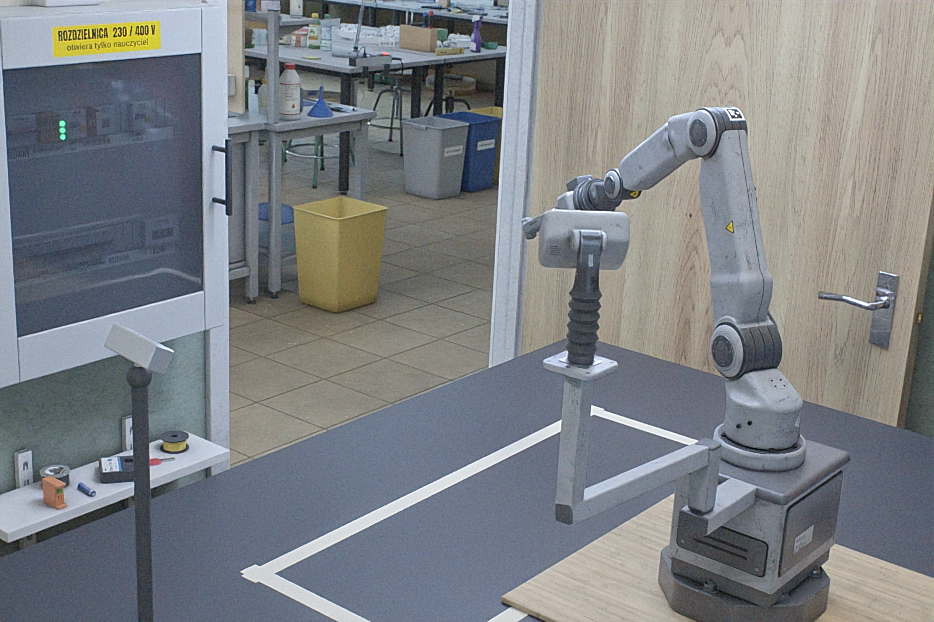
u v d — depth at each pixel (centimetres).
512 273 341.6
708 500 166.7
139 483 151.3
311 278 576.6
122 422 245.6
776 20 274.8
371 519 211.2
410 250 674.4
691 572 185.7
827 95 270.3
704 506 166.7
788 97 276.3
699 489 166.6
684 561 186.0
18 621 178.3
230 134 548.9
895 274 267.7
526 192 335.0
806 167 276.5
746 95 282.8
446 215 747.2
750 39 279.7
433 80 865.2
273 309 574.5
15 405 227.1
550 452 239.2
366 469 228.7
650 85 298.8
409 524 210.2
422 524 210.4
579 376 140.6
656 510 216.8
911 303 266.5
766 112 280.4
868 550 209.4
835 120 270.1
